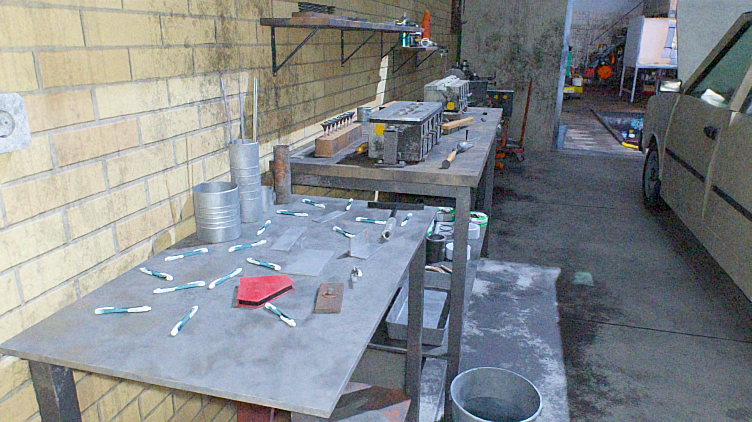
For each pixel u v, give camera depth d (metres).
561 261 3.129
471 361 2.147
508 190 4.593
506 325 2.421
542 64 5.948
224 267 1.073
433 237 2.498
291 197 1.501
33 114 0.867
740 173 2.397
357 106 2.573
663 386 2.004
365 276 1.039
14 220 0.851
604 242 3.431
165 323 0.861
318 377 0.728
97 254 1.029
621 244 3.400
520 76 6.045
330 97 2.201
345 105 2.397
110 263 1.065
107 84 1.016
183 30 1.225
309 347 0.799
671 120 3.589
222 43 1.386
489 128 2.288
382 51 2.914
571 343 2.283
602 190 4.624
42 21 0.868
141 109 1.113
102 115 1.011
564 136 6.519
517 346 2.256
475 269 2.380
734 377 2.063
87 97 0.972
